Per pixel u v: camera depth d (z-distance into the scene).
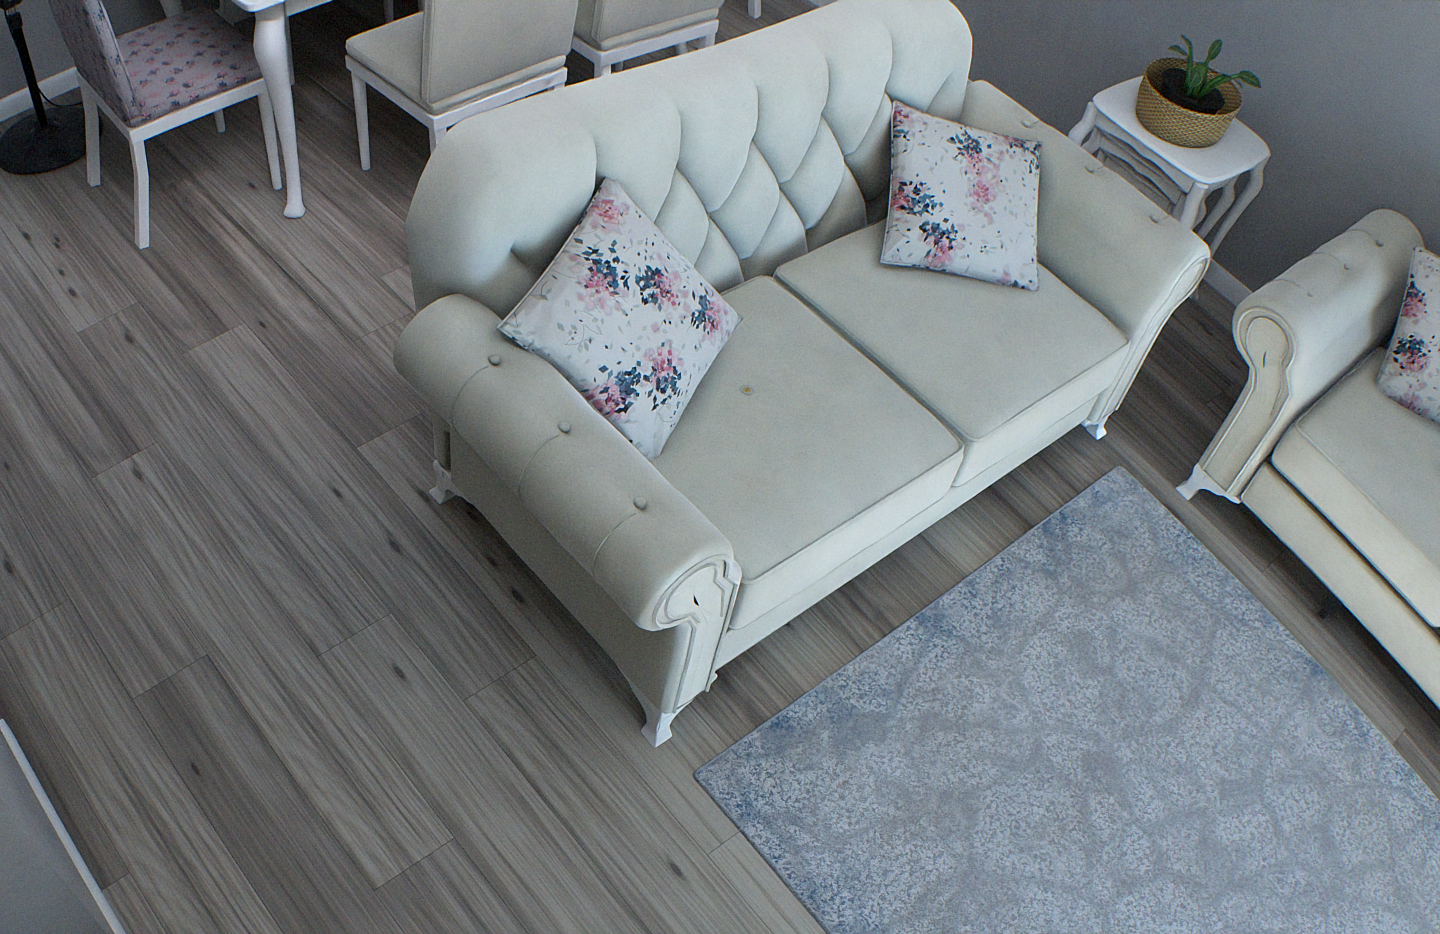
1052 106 3.468
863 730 2.551
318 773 2.504
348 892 2.385
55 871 1.808
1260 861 2.409
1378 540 2.407
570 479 2.047
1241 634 2.690
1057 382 2.489
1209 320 3.250
